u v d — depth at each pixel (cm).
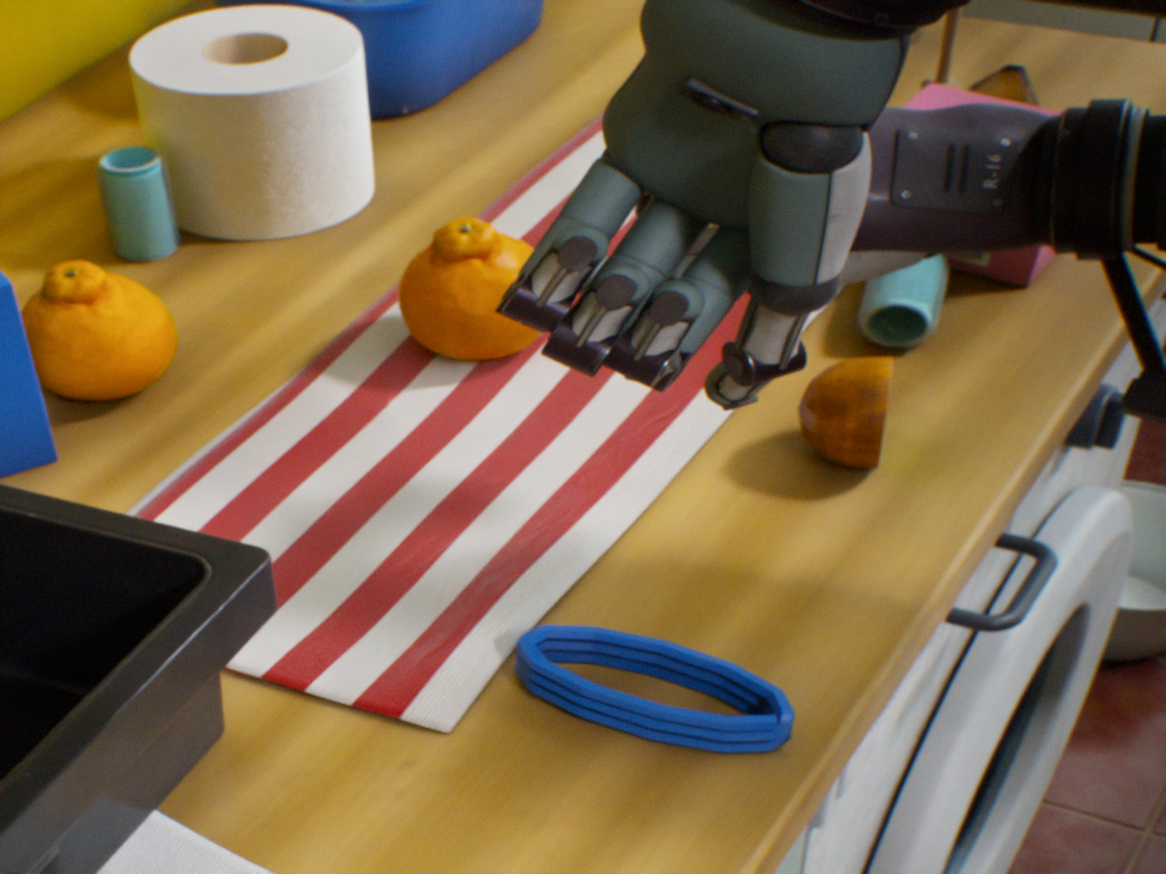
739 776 74.4
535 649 77.1
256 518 88.0
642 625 81.2
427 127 115.8
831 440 85.7
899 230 71.5
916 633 80.3
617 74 119.4
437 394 94.5
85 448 93.4
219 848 73.2
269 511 88.4
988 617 96.1
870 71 48.0
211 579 70.4
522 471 89.4
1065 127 69.8
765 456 89.4
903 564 83.1
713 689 77.2
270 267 104.9
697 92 50.4
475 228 91.7
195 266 105.5
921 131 71.0
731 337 96.5
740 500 87.1
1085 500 117.9
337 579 84.4
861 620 80.6
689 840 72.1
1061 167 69.4
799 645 79.7
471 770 75.5
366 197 109.0
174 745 73.3
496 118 116.1
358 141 105.8
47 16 120.4
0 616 79.3
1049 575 98.6
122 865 72.9
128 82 123.0
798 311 54.7
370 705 78.2
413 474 89.7
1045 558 99.2
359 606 83.0
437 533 86.3
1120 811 182.4
